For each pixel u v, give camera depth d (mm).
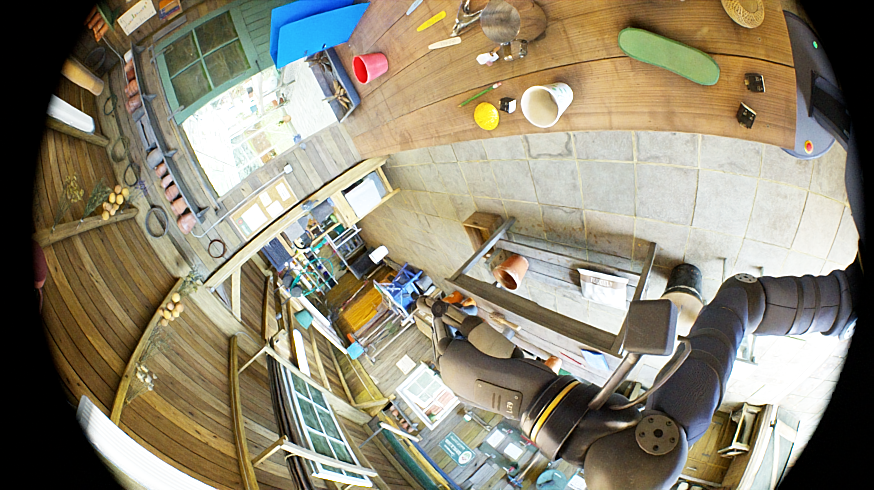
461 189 2351
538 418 131
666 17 202
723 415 1023
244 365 1597
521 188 1797
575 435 111
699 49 193
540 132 554
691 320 933
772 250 537
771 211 499
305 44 639
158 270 1287
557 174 1488
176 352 964
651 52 240
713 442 871
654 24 227
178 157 1457
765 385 582
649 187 1062
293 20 537
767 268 585
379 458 2534
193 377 976
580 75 395
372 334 5195
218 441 723
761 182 511
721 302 163
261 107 3899
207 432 699
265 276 4557
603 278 1298
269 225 2254
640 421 90
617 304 1284
